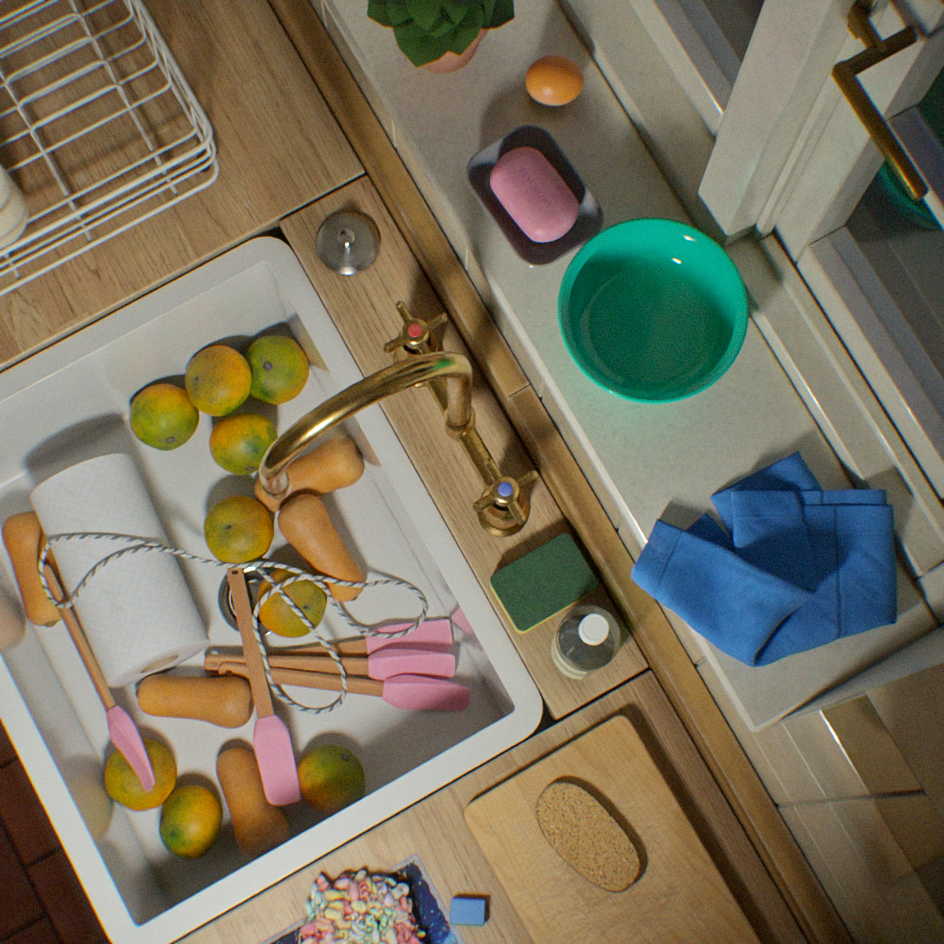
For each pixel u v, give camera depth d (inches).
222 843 75.55
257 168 71.99
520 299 59.97
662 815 65.56
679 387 58.66
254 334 79.03
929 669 37.87
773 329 58.74
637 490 58.54
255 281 73.16
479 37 58.69
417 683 75.49
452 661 75.93
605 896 64.96
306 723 76.60
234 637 77.41
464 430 66.10
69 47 69.08
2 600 74.15
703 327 59.30
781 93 47.39
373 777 76.09
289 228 71.44
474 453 66.49
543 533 68.72
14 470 78.59
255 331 78.74
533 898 64.96
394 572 77.97
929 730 40.26
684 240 58.75
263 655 75.70
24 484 78.93
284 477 58.98
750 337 59.63
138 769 73.08
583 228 60.20
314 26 70.75
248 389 76.58
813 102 48.84
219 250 71.39
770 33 46.01
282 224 71.49
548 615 66.78
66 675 77.11
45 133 72.38
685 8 59.00
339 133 72.29
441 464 69.33
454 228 66.31
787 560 57.34
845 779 51.18
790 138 51.03
